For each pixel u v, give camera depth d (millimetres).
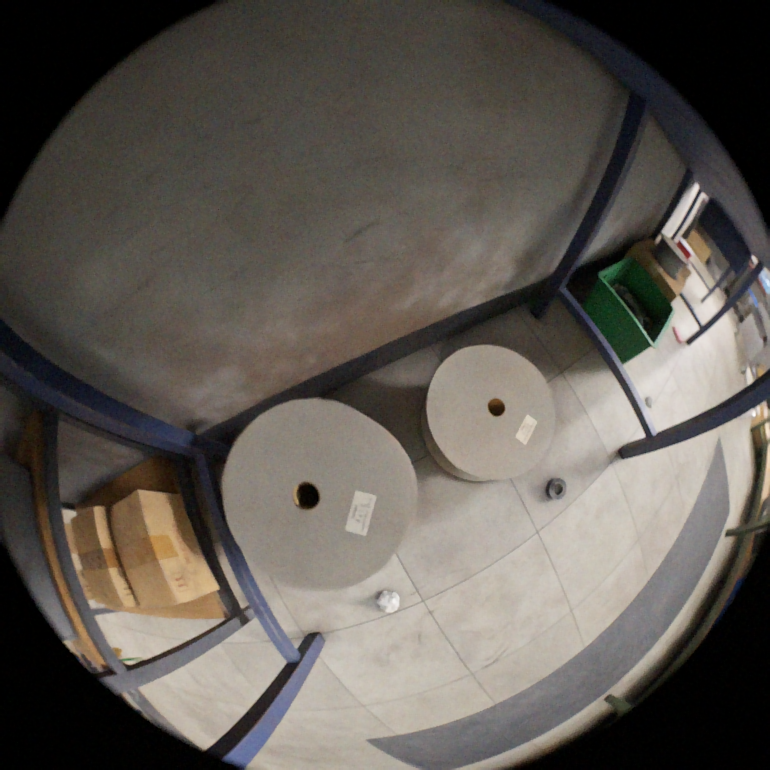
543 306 681
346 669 365
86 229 95
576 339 707
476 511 539
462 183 287
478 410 506
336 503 331
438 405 515
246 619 352
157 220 154
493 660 348
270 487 342
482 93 154
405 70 120
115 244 136
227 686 271
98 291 155
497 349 558
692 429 271
